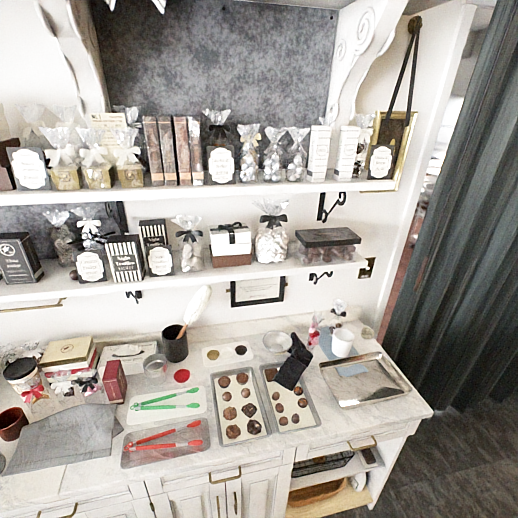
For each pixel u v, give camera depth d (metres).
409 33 0.935
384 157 0.928
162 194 0.798
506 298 1.539
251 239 1.170
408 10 0.859
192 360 1.249
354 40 0.804
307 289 1.359
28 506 0.816
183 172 0.818
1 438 0.949
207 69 0.861
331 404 1.082
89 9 0.738
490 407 2.083
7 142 0.752
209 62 0.854
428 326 1.461
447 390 1.923
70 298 1.125
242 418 1.023
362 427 1.009
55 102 0.827
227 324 1.334
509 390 2.004
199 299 1.131
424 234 1.188
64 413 1.005
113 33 0.778
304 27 0.862
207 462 0.903
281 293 1.317
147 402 1.048
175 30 0.802
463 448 1.831
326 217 1.120
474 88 0.938
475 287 1.436
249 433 0.977
